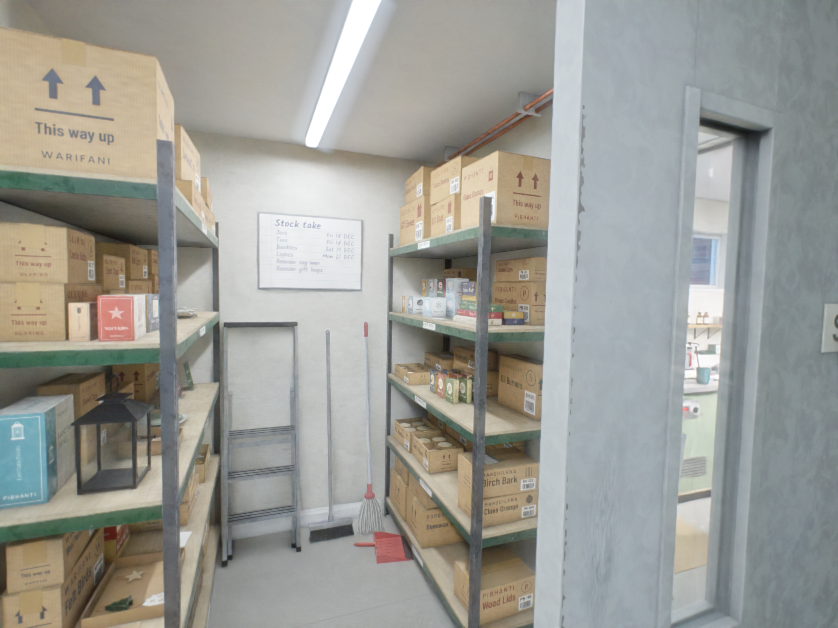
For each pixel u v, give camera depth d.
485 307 1.719
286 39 1.546
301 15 1.408
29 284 1.107
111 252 1.691
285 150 2.662
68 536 1.225
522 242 1.926
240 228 2.600
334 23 1.447
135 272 1.791
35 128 1.075
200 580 2.020
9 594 1.146
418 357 3.062
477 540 1.774
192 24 1.468
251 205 2.613
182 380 2.540
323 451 2.863
